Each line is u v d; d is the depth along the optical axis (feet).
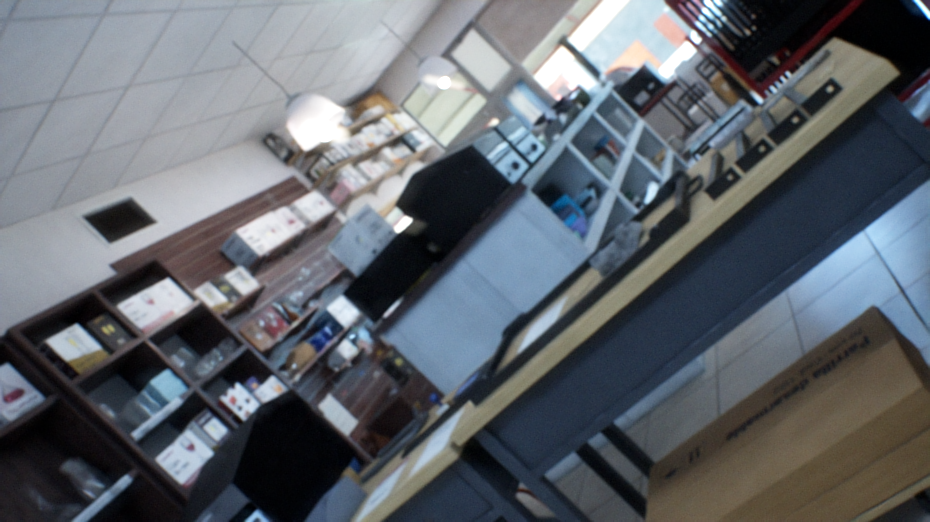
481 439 6.313
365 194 27.329
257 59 19.830
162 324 15.454
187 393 14.717
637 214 6.796
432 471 6.429
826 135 4.790
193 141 20.715
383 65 31.018
